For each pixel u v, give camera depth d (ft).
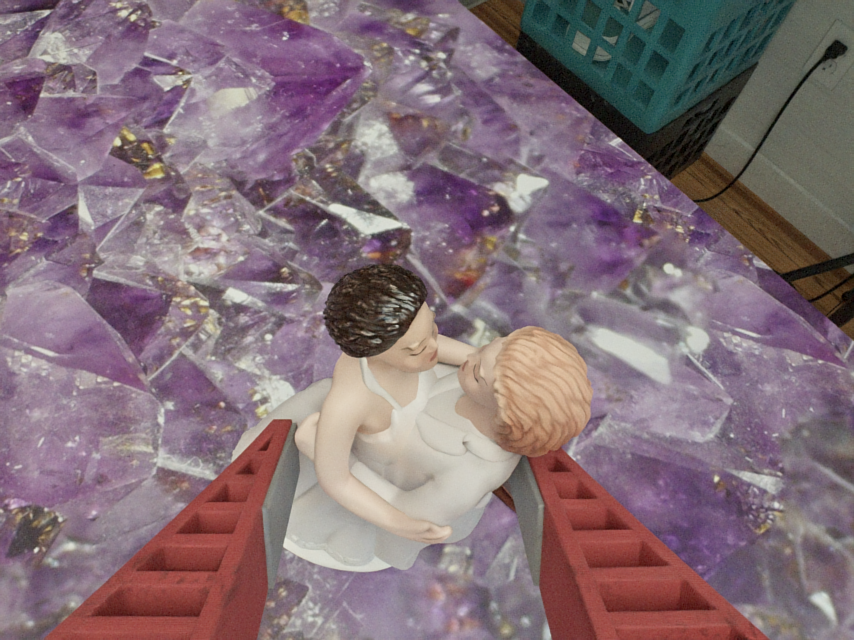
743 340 1.589
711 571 1.343
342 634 1.241
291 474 0.460
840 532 1.398
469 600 1.285
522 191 1.735
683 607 0.316
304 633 1.237
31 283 1.511
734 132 5.051
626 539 0.346
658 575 0.318
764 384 1.541
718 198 5.108
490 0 5.914
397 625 1.255
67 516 1.295
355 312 0.343
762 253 4.908
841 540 1.391
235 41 1.896
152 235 1.591
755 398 1.523
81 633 0.282
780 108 4.672
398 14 1.997
